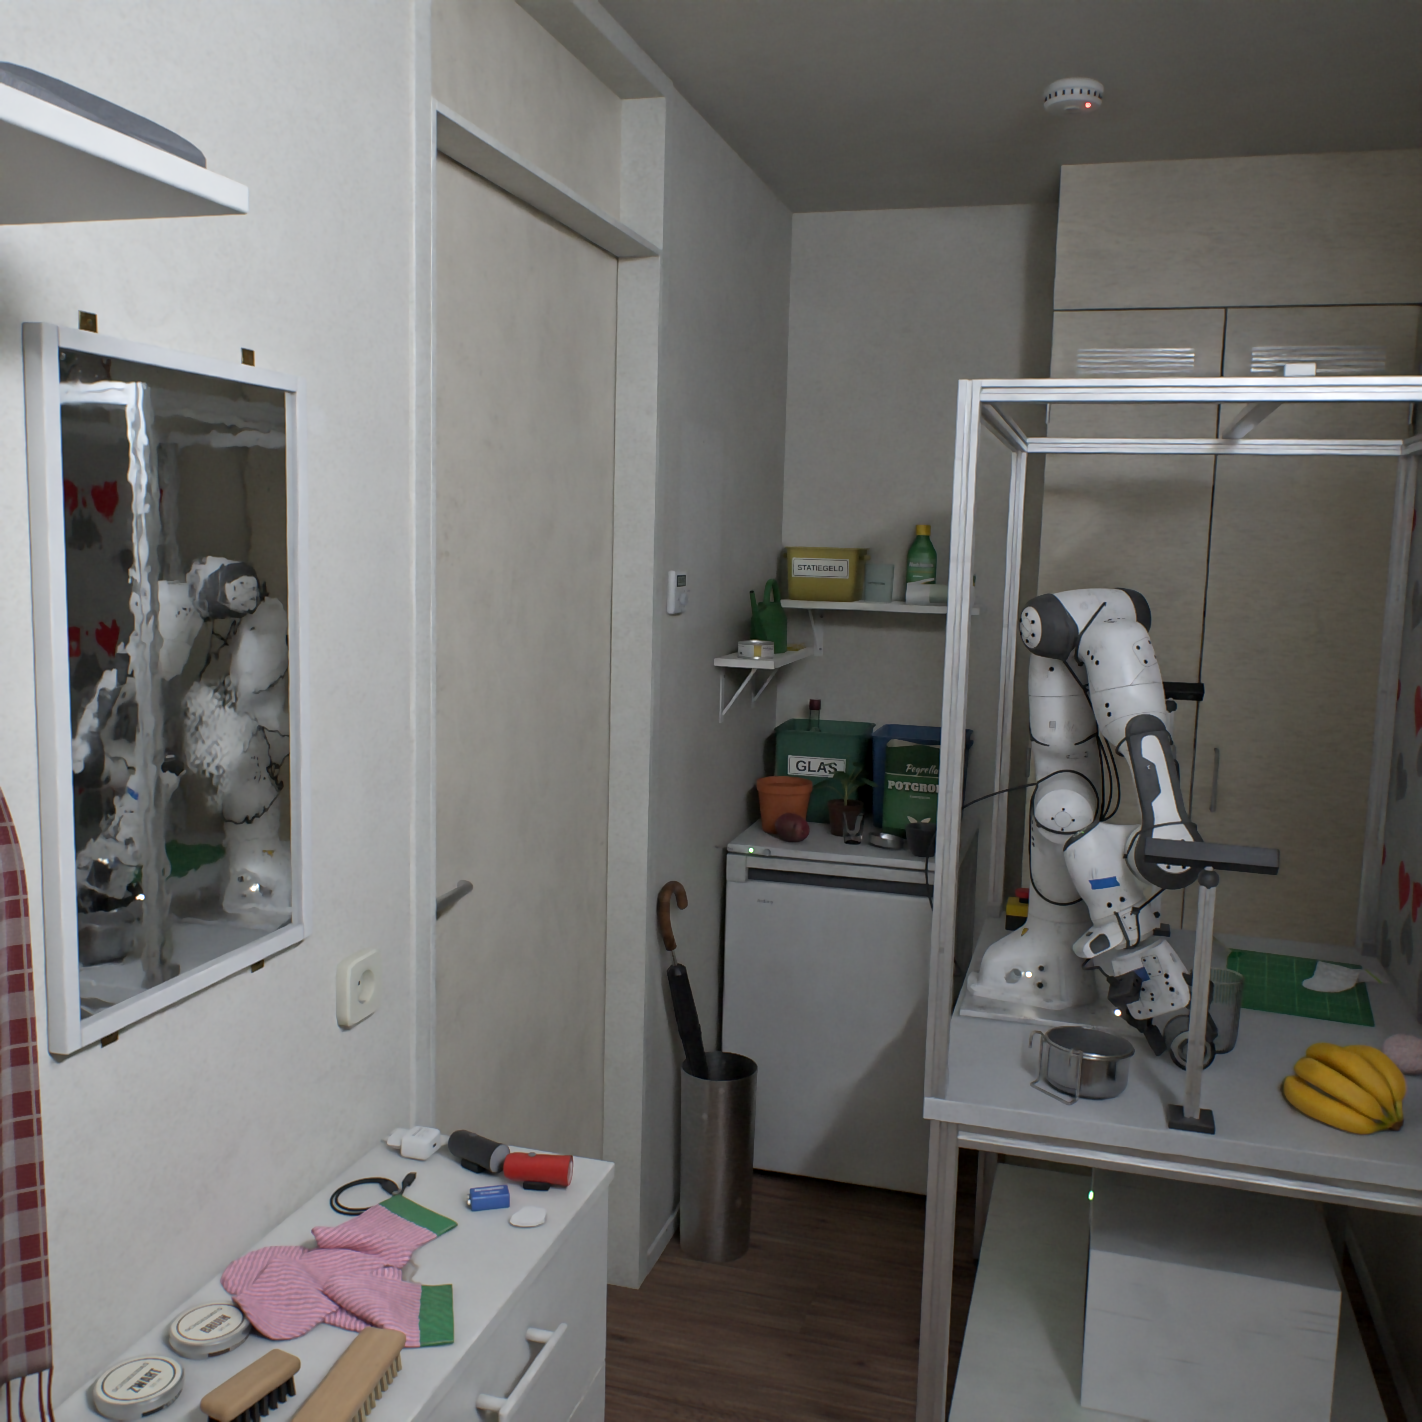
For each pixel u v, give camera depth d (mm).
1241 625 3091
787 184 3319
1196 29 2258
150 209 951
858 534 3660
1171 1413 2089
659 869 2830
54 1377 1206
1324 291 2967
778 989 3236
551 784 2447
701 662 3037
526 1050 2409
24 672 1122
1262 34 2272
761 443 3439
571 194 2149
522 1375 1452
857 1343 2674
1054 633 2138
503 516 2184
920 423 3581
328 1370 1257
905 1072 3172
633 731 2703
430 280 1728
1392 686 2615
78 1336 1232
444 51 1906
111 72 1177
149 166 859
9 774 1113
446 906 1931
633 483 2644
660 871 2837
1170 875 1964
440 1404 1261
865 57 2431
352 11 1532
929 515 3602
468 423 2046
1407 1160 1764
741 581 3331
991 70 2481
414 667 1751
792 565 3531
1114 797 3213
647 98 2565
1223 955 2634
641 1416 2435
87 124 805
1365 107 2630
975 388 1793
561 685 2464
